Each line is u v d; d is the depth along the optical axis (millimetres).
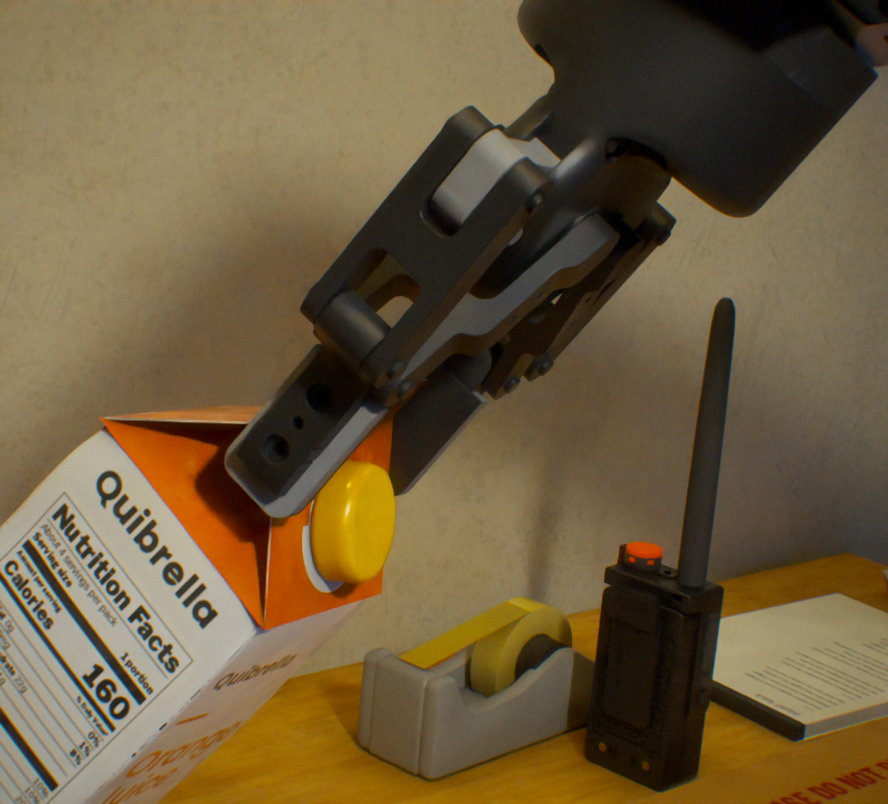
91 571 495
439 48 1167
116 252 1057
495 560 1302
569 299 501
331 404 453
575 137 444
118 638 492
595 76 442
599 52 442
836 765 1089
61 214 1030
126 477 490
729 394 1417
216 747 554
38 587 501
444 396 531
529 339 514
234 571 481
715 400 1031
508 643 1107
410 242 426
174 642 486
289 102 1106
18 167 1007
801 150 459
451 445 1251
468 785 1056
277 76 1097
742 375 1421
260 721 1112
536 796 1050
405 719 1059
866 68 450
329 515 490
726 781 1056
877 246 1488
